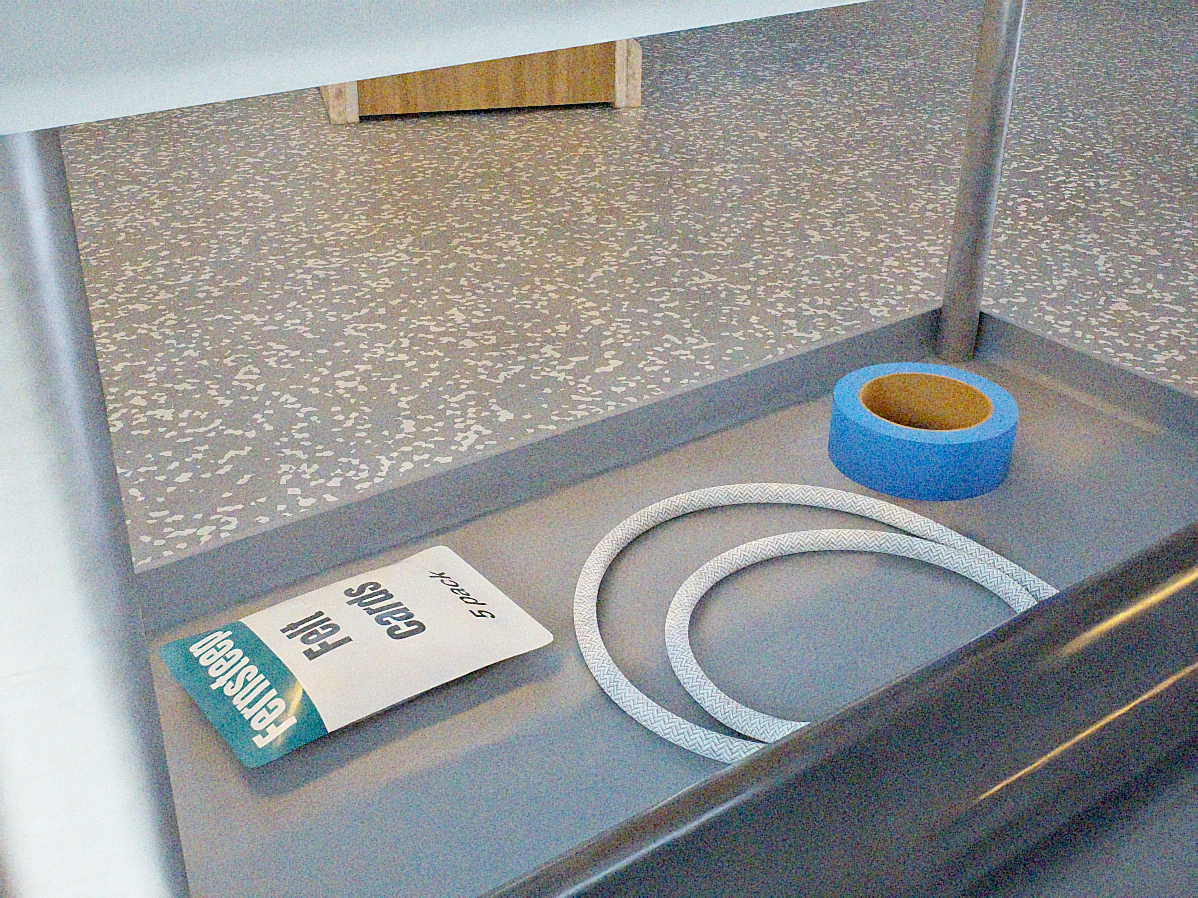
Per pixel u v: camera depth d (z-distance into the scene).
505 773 0.580
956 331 0.929
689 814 0.440
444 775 0.579
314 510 0.704
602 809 0.562
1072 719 0.492
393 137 1.830
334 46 0.130
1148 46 2.351
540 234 1.515
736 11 0.159
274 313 1.318
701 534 0.745
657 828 0.435
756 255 1.468
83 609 0.149
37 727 0.151
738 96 2.033
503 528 0.748
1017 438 0.845
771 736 0.577
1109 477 0.804
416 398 1.166
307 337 1.271
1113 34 2.429
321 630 0.618
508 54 0.146
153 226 1.523
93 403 0.144
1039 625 0.531
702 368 1.224
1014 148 1.820
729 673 0.641
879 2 2.650
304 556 0.708
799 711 0.617
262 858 0.537
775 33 2.403
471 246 1.481
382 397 1.167
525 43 0.144
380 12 0.131
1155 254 1.485
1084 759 0.487
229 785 0.572
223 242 1.482
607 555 0.710
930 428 0.852
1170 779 0.516
